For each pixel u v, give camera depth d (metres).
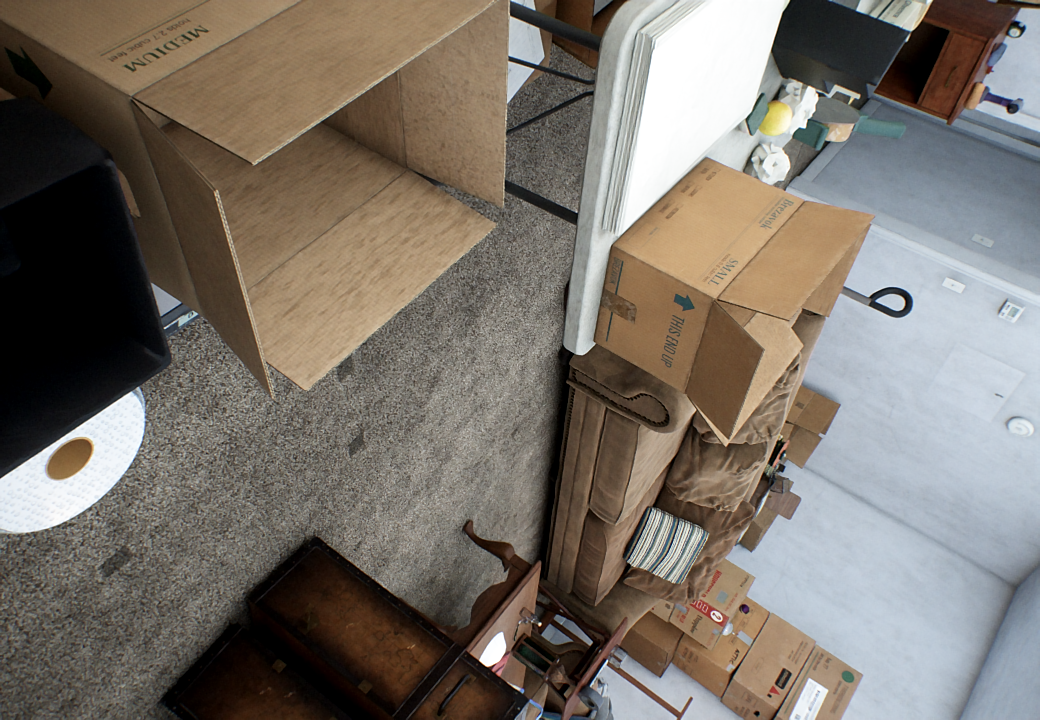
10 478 1.456
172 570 2.489
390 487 3.350
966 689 6.532
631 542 5.155
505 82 1.444
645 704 6.335
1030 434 6.114
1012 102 4.784
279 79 1.177
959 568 7.108
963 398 6.281
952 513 6.964
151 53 1.204
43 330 1.389
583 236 1.692
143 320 1.339
